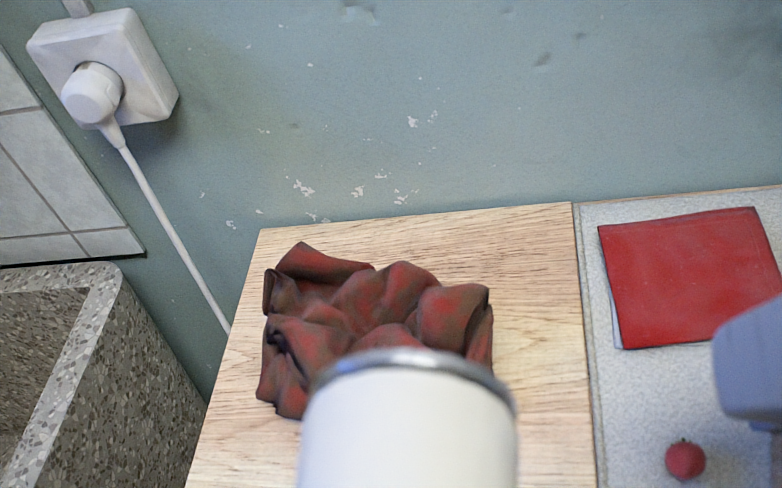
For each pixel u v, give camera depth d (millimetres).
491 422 236
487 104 579
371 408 231
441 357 242
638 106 565
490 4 514
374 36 544
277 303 555
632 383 510
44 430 634
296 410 527
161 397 804
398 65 561
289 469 530
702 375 502
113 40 530
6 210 730
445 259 628
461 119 593
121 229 733
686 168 605
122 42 531
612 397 507
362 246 662
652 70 540
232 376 599
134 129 641
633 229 590
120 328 732
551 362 536
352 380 243
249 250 751
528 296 581
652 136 585
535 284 587
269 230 706
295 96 594
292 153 642
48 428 635
